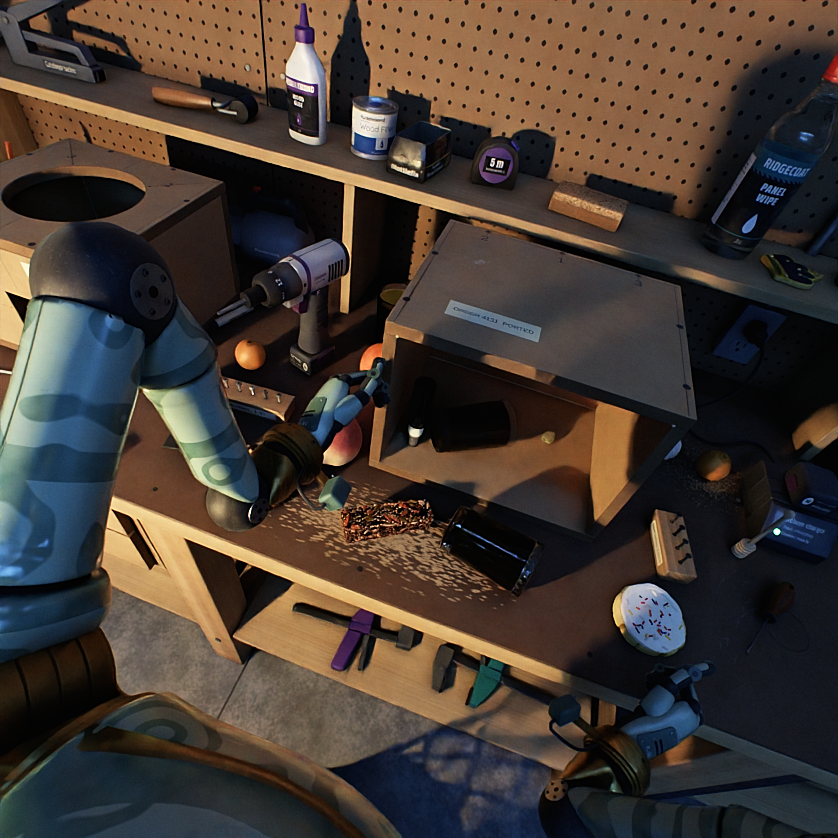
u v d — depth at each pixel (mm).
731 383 969
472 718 1069
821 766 527
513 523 682
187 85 904
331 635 1147
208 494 415
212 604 965
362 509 626
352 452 672
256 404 729
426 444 735
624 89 711
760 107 677
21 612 220
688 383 519
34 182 720
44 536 232
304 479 466
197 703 1222
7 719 215
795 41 621
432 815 1137
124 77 888
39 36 815
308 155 760
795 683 584
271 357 839
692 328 929
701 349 953
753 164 642
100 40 903
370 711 1263
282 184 992
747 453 840
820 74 635
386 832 215
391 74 792
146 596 1147
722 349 909
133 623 1325
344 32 772
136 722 216
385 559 621
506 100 767
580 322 567
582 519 683
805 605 657
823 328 853
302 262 667
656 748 466
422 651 1150
